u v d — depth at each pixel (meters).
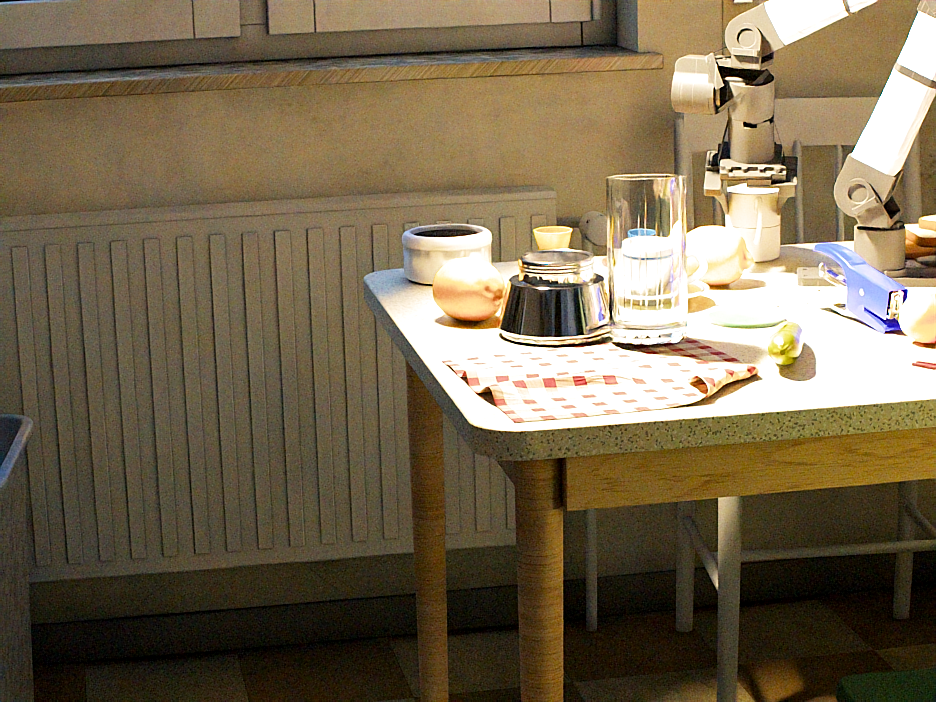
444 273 2.404
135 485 3.307
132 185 3.302
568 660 3.404
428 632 2.761
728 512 3.007
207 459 3.322
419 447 2.702
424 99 3.353
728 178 2.594
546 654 2.074
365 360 3.332
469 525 3.423
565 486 2.032
